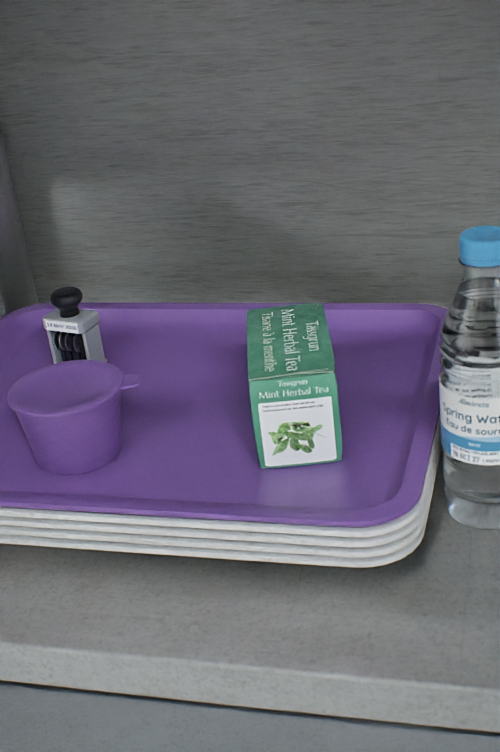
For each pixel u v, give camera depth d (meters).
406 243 1.145
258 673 0.685
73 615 0.750
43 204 1.231
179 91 1.129
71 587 0.779
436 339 0.950
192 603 0.748
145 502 0.766
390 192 1.124
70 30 1.127
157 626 0.731
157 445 0.869
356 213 1.143
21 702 1.025
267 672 0.683
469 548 0.769
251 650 0.699
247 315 0.888
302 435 0.805
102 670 0.719
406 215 1.131
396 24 1.044
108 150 1.180
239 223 1.182
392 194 1.124
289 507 0.741
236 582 0.764
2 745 0.978
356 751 0.928
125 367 1.001
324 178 1.134
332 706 0.683
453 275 1.149
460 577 0.741
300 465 0.819
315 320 0.865
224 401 0.922
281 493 0.788
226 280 1.218
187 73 1.118
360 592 0.739
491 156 1.080
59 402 0.821
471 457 0.757
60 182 1.212
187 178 1.172
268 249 1.188
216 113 1.130
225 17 1.082
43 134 1.190
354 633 0.703
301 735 0.951
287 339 0.840
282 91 1.102
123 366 1.003
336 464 0.815
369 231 1.149
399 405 0.883
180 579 0.773
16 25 1.139
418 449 0.789
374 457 0.818
